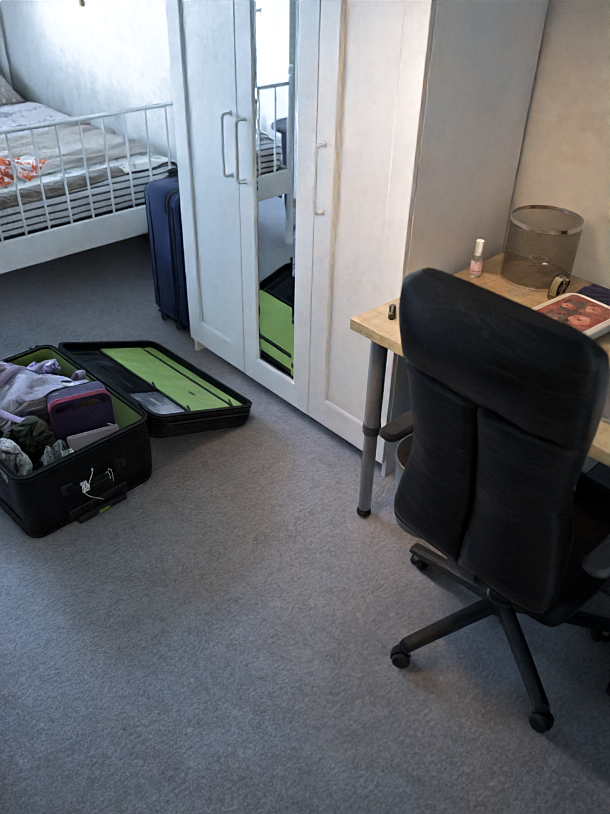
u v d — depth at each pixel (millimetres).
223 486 2576
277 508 2490
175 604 2149
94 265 4044
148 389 2782
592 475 2297
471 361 1307
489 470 1465
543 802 1702
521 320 1235
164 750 1785
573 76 2098
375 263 2242
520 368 1240
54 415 2439
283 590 2200
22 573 2233
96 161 3573
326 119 2159
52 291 3776
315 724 1849
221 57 2407
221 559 2296
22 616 2102
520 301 2161
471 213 2263
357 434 2624
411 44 1843
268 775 1740
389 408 2450
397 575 2257
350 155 2151
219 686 1931
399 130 1973
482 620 2124
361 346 2438
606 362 1186
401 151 1994
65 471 2293
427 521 1703
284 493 2553
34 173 3389
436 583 2235
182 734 1820
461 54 1909
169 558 2295
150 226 3243
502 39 1994
